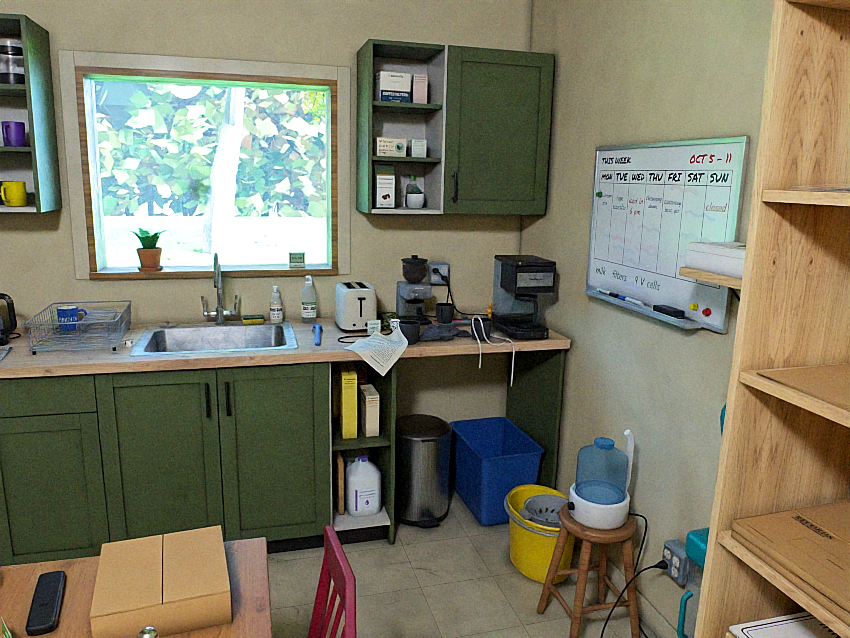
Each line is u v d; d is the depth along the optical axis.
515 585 2.518
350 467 2.817
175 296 2.894
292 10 2.781
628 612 2.367
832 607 1.106
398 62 2.936
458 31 2.994
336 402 2.930
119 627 1.112
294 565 2.614
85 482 2.364
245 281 2.965
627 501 2.101
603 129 2.490
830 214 1.283
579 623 2.102
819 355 1.352
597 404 2.604
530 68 2.803
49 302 2.756
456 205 2.832
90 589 1.271
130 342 2.464
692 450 2.042
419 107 2.731
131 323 2.866
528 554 2.542
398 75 2.722
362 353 2.510
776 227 1.252
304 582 2.505
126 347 2.464
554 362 2.882
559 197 2.863
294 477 2.585
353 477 2.752
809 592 1.155
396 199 3.065
